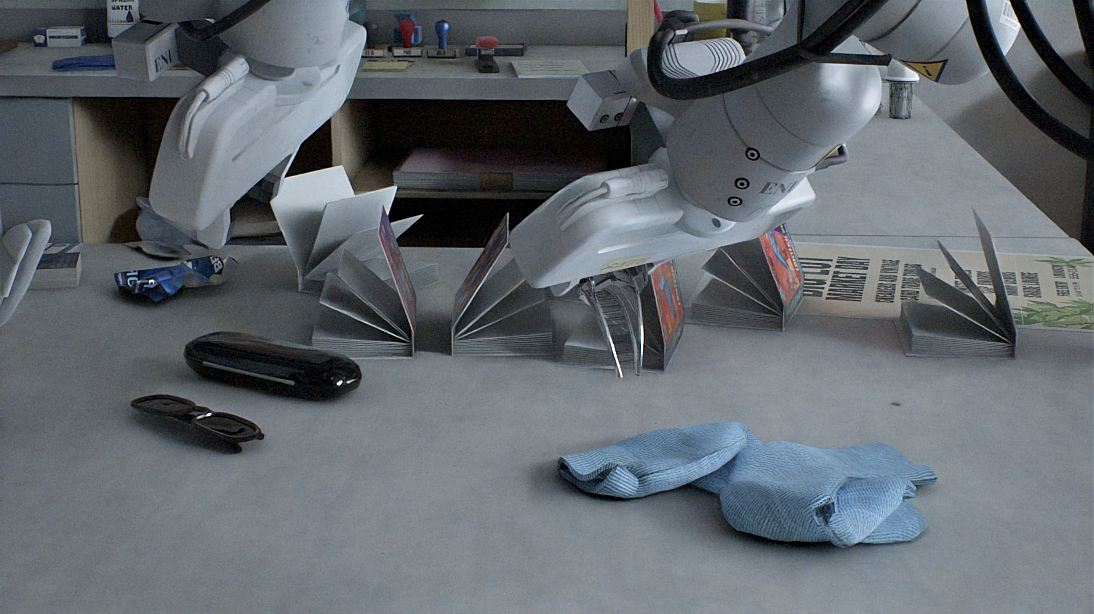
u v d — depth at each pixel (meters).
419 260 1.685
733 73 0.873
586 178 0.949
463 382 1.308
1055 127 0.615
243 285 1.592
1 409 1.247
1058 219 3.473
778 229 1.496
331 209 1.545
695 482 1.092
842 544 0.983
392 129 3.491
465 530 1.029
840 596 0.939
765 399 1.267
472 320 1.377
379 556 0.992
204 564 0.981
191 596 0.940
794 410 1.243
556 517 1.048
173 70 3.062
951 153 2.251
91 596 0.940
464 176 3.081
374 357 1.367
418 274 1.585
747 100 0.915
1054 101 3.412
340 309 1.364
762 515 1.000
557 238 0.956
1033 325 1.457
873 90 0.909
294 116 1.062
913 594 0.941
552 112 3.464
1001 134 3.435
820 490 0.994
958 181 2.068
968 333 1.386
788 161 0.924
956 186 2.038
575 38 3.417
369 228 1.613
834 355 1.375
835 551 0.998
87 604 0.930
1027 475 1.116
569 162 3.162
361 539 1.016
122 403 1.260
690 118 0.954
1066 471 1.123
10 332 1.441
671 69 0.971
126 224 3.387
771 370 1.336
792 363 1.354
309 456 1.152
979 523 1.038
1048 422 1.217
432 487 1.097
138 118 3.459
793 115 0.899
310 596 0.939
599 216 0.942
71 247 1.693
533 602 0.932
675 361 1.359
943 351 1.374
